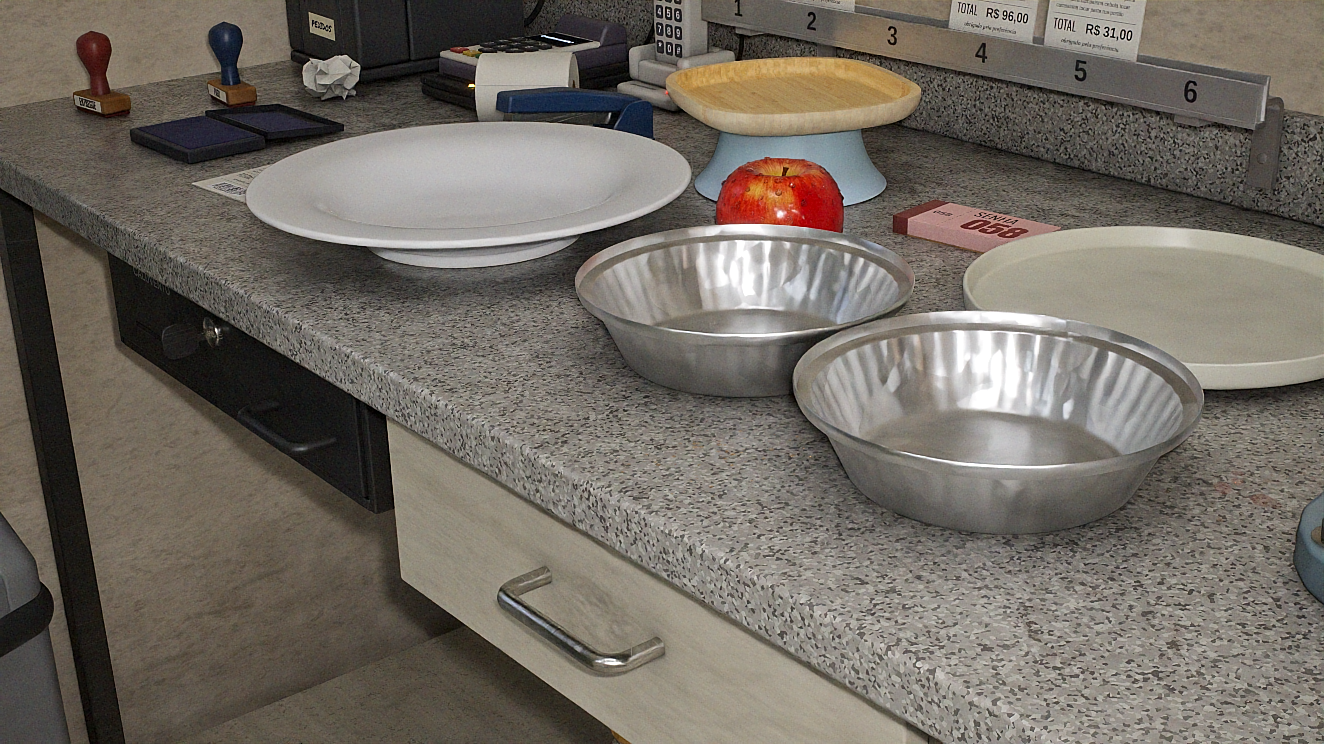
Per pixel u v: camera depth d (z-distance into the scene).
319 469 1.118
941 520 0.728
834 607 0.674
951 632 0.654
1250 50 1.222
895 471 0.721
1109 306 0.965
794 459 0.803
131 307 1.318
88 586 1.697
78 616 1.699
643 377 0.903
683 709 0.827
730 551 0.719
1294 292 0.979
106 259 1.704
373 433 1.048
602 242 1.125
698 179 1.242
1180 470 0.781
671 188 1.090
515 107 1.293
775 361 0.852
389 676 1.926
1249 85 1.017
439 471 0.966
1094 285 0.999
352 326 0.987
